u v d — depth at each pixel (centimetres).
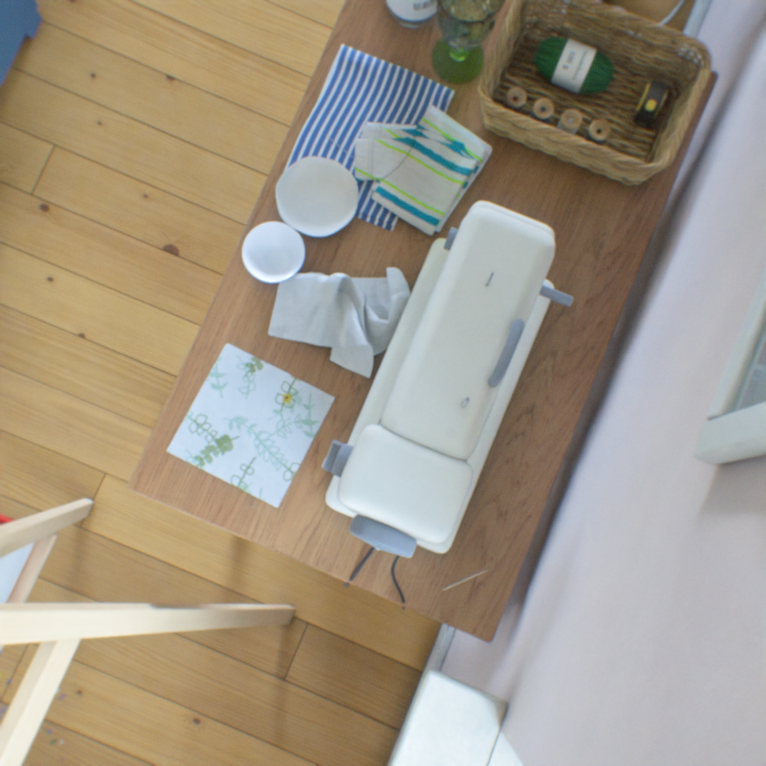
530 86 135.4
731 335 83.7
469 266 102.8
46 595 198.0
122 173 210.5
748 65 131.2
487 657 138.8
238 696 195.6
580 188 133.9
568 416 129.5
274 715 195.2
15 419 202.8
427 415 100.6
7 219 208.7
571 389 130.0
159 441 128.4
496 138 134.7
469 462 121.0
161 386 204.1
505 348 97.8
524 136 130.6
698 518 72.2
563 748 82.9
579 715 82.1
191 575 198.8
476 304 102.3
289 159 133.7
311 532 127.0
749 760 49.9
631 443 103.7
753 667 53.5
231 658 196.6
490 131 134.9
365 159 133.0
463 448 100.5
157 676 196.0
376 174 132.5
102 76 213.3
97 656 196.4
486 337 101.8
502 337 101.9
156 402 203.6
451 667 172.3
